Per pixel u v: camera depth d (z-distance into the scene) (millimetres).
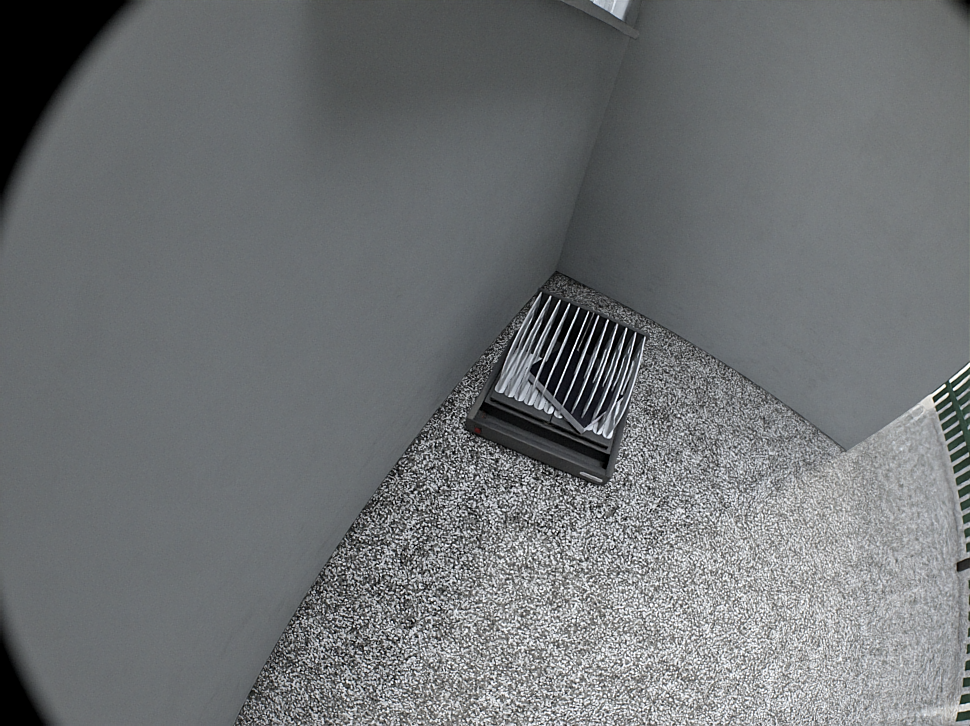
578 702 699
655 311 1445
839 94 481
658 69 707
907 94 321
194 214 167
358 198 353
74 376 99
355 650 650
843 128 556
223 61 92
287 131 204
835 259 881
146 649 195
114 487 163
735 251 1076
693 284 1263
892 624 940
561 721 665
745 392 1402
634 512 1005
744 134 754
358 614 698
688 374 1364
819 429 1425
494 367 1060
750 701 741
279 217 263
